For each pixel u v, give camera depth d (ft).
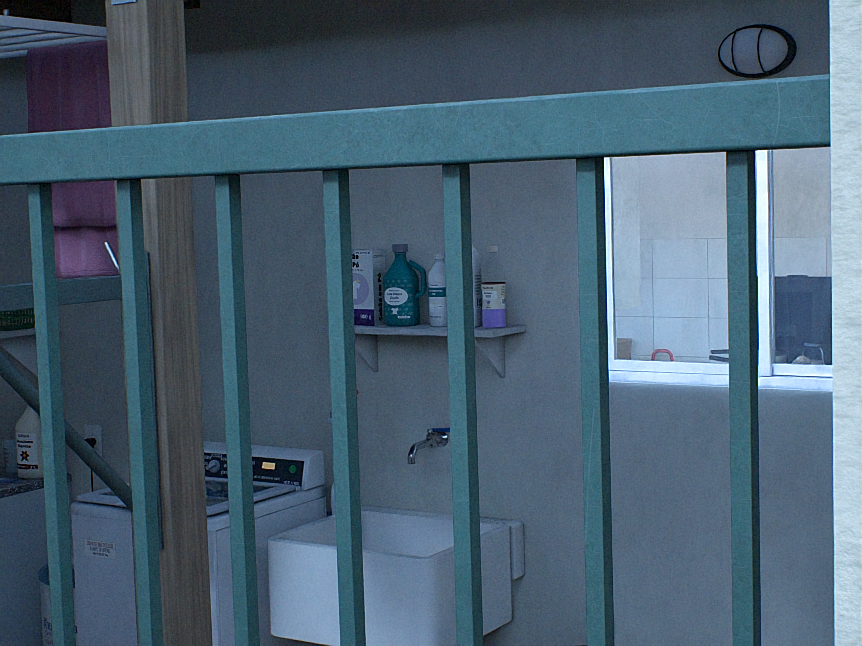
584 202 3.039
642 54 13.254
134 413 3.783
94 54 11.635
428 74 14.489
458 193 3.200
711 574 13.346
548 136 3.022
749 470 2.897
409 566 12.981
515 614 14.507
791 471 12.853
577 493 14.013
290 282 15.647
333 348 3.420
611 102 2.940
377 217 14.969
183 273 8.681
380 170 14.898
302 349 15.641
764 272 12.891
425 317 14.764
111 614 14.687
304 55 15.281
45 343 3.936
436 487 14.877
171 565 8.657
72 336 17.485
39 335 3.946
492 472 14.503
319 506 15.285
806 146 2.745
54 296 3.950
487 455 14.517
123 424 17.163
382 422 15.165
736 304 2.881
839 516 2.112
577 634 14.151
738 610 2.936
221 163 3.497
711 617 13.384
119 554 14.551
